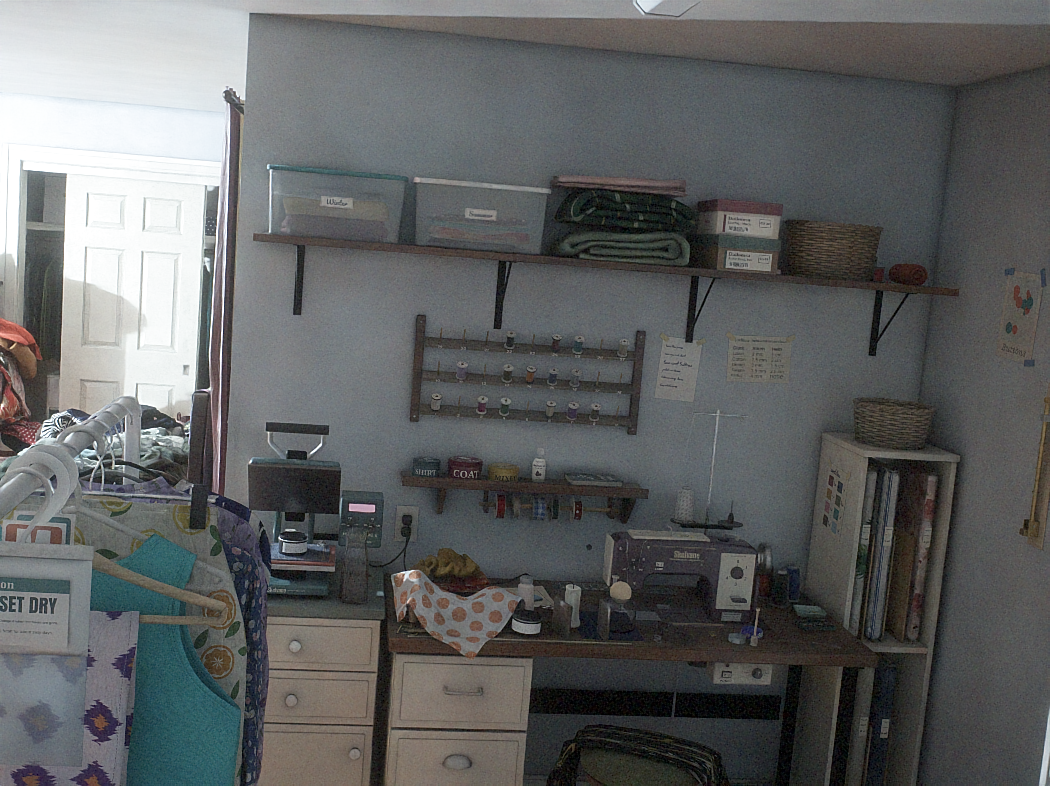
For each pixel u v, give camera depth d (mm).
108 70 5458
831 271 3660
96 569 1519
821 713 3848
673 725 4075
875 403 3931
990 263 3631
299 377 3761
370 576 3670
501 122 3737
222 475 4331
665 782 3175
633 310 3869
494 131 3738
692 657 3367
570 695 3940
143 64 5119
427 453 3845
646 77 3776
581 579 3966
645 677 4040
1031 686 3279
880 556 3737
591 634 3418
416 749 3317
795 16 2993
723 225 3562
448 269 3776
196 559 1638
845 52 3444
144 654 1613
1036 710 3249
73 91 6645
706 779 3196
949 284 3873
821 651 3437
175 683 1624
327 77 3653
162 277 7322
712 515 3994
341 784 3412
